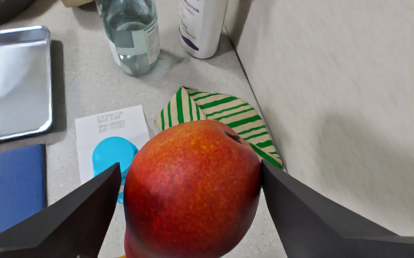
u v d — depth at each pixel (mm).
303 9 250
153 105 372
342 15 206
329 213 79
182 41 413
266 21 321
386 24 173
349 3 198
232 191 101
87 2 421
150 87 385
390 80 179
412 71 163
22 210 288
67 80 378
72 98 365
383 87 185
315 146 278
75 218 82
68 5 402
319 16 231
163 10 459
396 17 166
